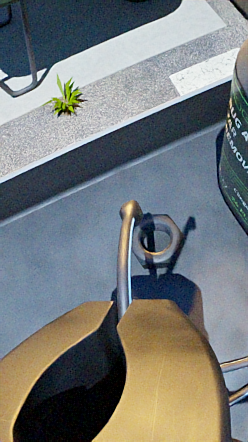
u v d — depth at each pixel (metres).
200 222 0.265
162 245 0.264
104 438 0.070
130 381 0.084
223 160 0.229
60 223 0.282
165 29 1.397
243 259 0.251
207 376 0.083
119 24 1.445
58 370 0.098
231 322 0.238
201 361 0.089
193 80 1.294
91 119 1.303
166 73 1.324
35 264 0.274
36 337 0.111
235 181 0.219
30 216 0.288
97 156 0.265
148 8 1.454
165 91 1.296
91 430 0.114
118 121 1.282
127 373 0.087
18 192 0.264
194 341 0.099
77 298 0.260
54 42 1.467
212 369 0.085
